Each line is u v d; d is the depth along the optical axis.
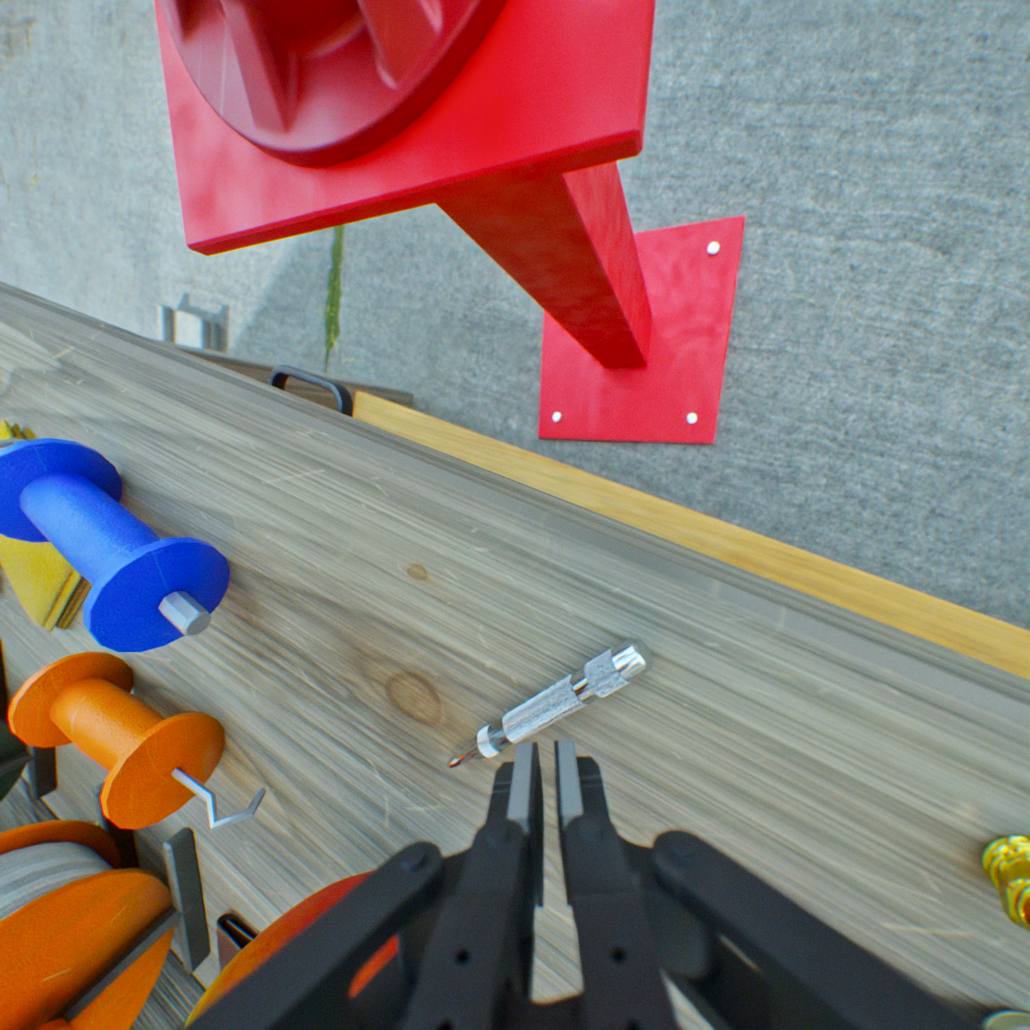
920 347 0.726
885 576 0.810
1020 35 0.616
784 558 0.682
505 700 0.197
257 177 0.189
